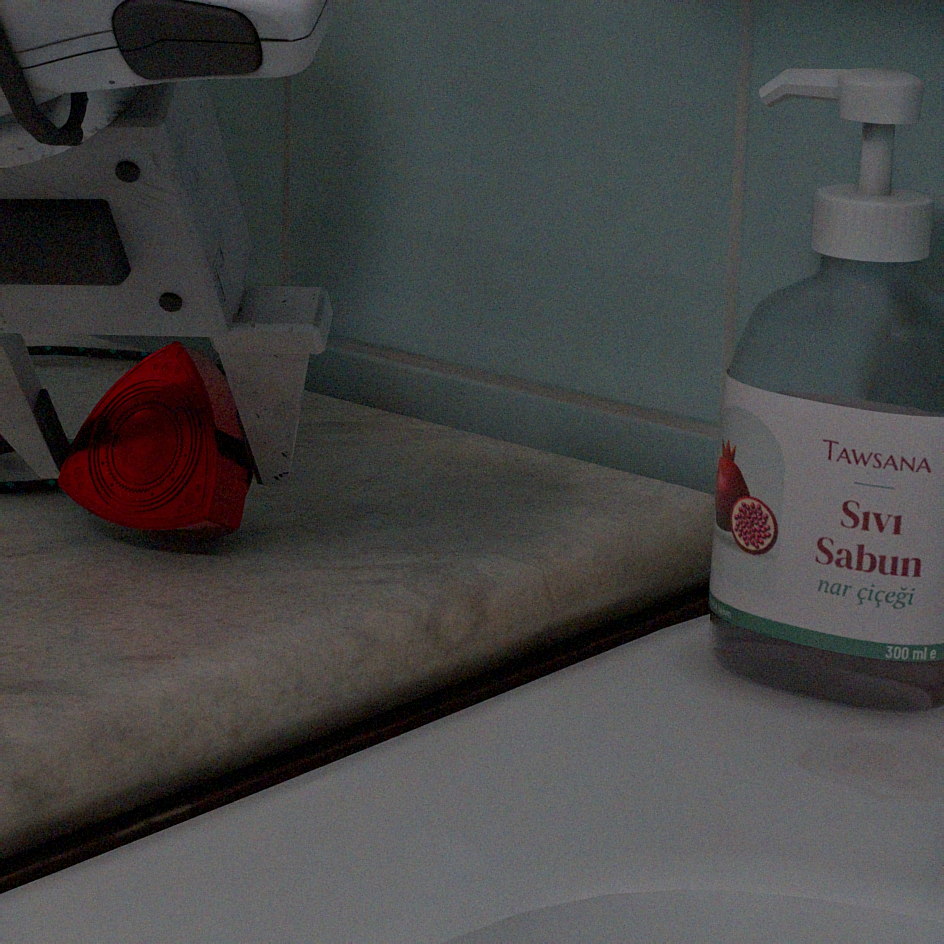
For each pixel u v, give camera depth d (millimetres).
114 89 538
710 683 666
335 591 641
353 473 753
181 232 572
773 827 572
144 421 667
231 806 573
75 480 674
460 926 521
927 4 677
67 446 685
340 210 849
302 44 497
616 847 558
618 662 680
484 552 679
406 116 820
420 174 821
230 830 560
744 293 741
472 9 791
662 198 755
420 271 830
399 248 834
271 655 602
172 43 500
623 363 779
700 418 762
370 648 625
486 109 795
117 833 567
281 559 667
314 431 801
